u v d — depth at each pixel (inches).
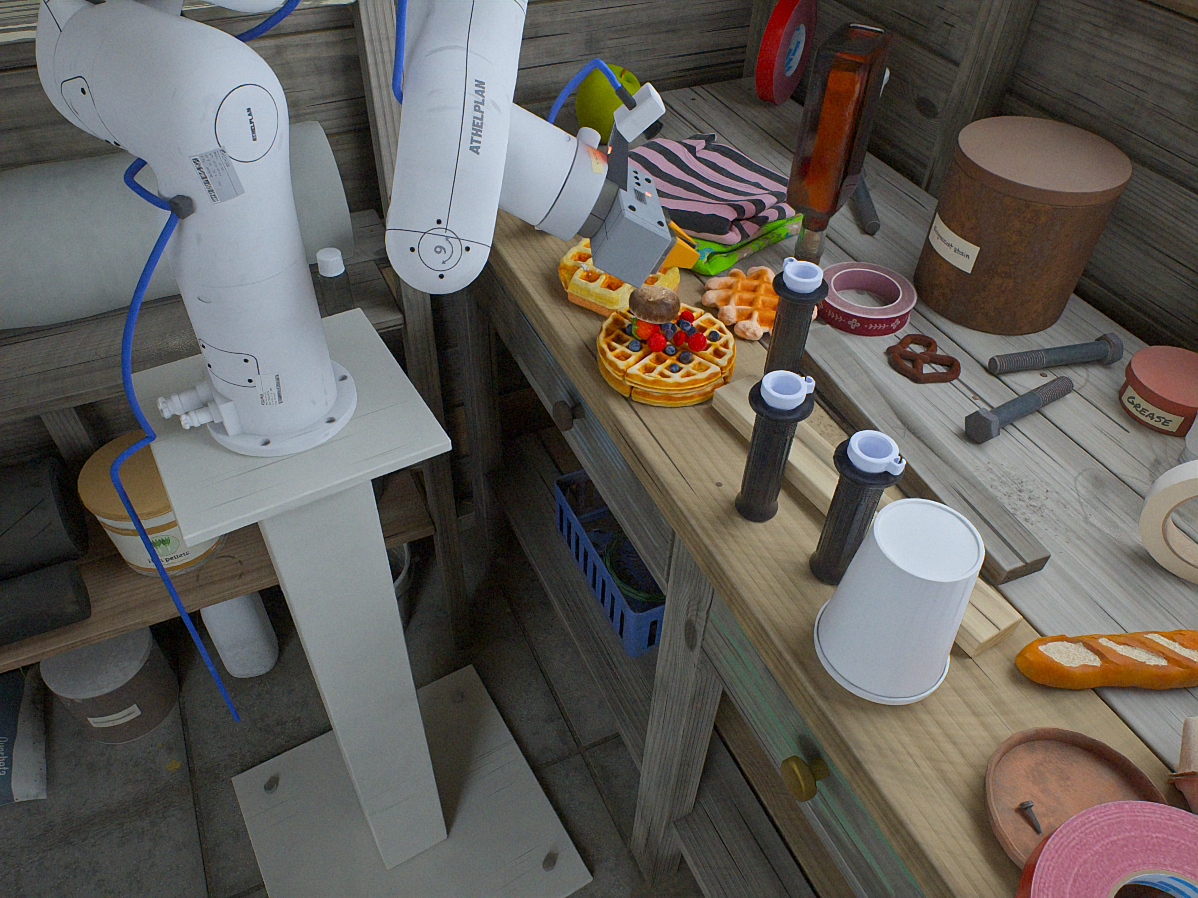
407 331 43.85
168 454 28.44
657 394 32.48
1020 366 34.45
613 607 55.93
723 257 39.48
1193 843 19.84
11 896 51.54
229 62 21.18
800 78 53.36
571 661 63.76
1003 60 40.00
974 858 21.43
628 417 32.39
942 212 36.03
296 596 33.56
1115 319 39.66
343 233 42.53
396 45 23.23
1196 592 27.39
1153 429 32.64
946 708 24.29
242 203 23.13
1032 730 23.24
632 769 58.07
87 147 43.84
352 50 46.01
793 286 29.75
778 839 45.86
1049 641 25.00
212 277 24.37
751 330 35.43
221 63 21.06
